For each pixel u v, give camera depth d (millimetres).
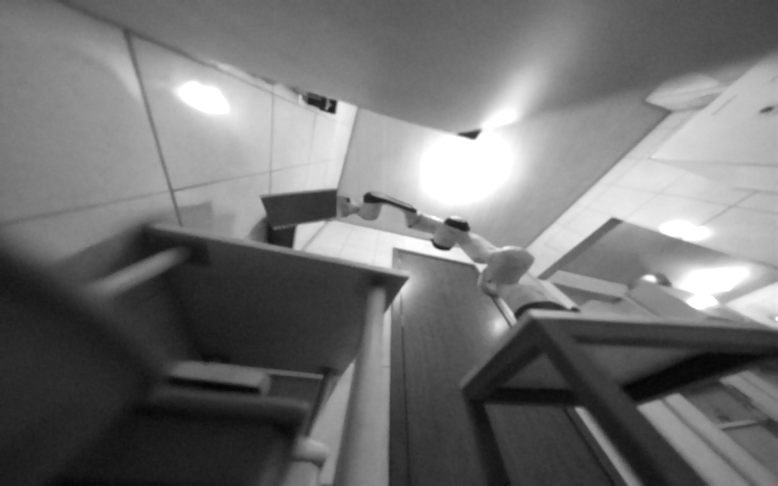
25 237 265
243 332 644
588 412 207
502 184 2108
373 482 202
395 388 889
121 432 173
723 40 57
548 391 478
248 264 456
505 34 80
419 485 654
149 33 265
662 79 80
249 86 527
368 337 342
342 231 2183
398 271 482
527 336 303
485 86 132
